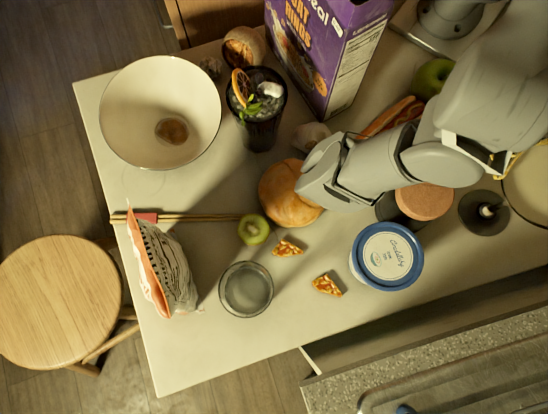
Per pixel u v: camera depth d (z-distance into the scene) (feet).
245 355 2.286
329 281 2.332
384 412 1.696
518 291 2.371
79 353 3.223
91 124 2.570
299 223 2.299
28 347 3.243
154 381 2.269
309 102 2.511
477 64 1.071
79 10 5.488
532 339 1.742
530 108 1.064
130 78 2.370
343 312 2.322
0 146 5.137
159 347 2.302
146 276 1.727
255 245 2.311
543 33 1.068
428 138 1.322
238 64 2.538
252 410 4.497
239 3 2.680
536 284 2.426
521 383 1.722
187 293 2.062
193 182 2.487
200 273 2.378
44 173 5.062
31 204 4.988
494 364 1.725
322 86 2.211
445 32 2.556
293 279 2.362
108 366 4.611
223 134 2.545
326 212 2.437
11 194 5.016
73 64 5.341
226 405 4.511
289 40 2.292
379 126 2.385
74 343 3.241
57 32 5.430
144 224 1.858
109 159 2.524
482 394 1.711
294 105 2.576
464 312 2.228
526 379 1.718
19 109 5.229
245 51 2.433
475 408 1.716
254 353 2.287
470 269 2.360
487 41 1.087
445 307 2.622
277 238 2.411
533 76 1.065
